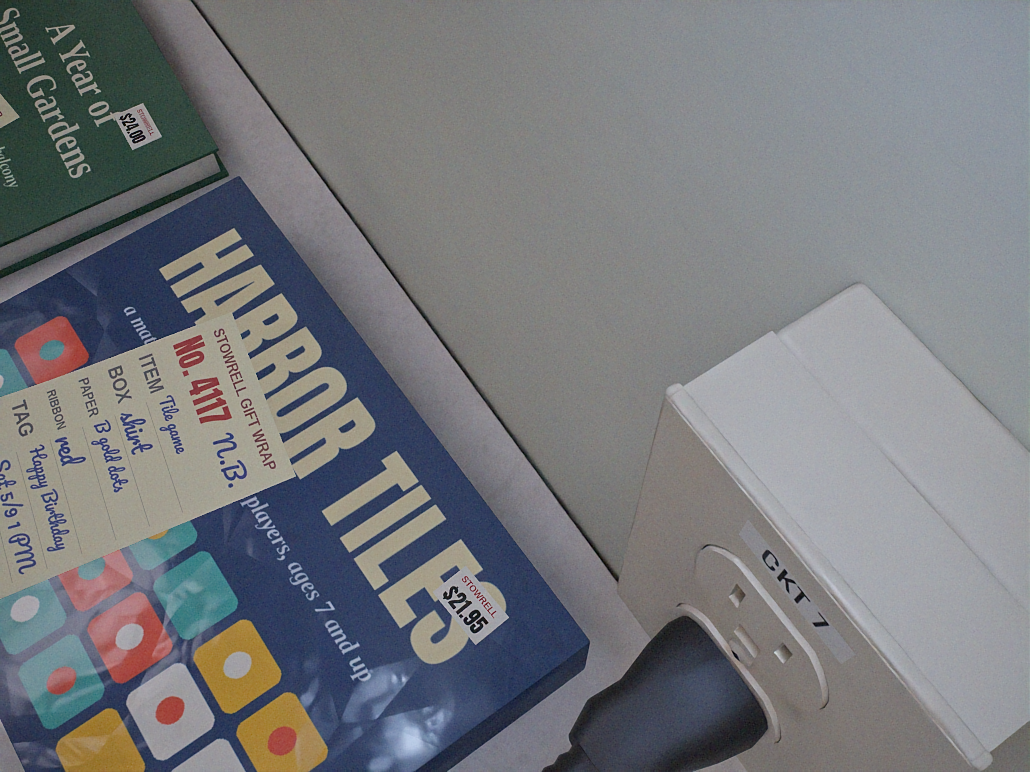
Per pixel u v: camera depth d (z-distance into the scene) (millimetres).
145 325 452
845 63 160
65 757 371
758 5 171
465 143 331
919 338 180
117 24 567
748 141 194
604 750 211
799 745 208
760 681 208
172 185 534
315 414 431
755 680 211
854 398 173
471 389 486
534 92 265
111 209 525
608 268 283
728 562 185
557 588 442
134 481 419
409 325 503
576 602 440
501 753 412
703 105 201
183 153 525
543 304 347
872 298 182
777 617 178
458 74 305
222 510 413
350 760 369
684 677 214
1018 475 166
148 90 545
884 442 169
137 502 414
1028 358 159
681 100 207
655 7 198
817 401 173
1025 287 152
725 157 204
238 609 394
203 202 482
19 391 437
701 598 214
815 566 159
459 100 316
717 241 224
